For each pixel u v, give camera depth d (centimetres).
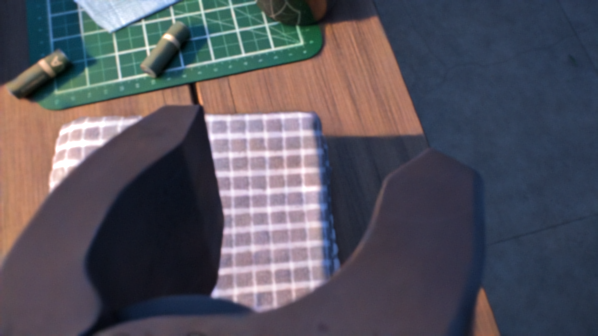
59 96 35.5
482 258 9.3
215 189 16.5
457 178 11.5
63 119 35.1
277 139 27.5
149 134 12.4
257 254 26.2
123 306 10.6
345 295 8.2
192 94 36.6
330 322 7.8
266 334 7.6
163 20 38.4
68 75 36.2
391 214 9.9
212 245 16.0
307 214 27.5
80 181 10.5
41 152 34.1
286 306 8.0
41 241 9.1
